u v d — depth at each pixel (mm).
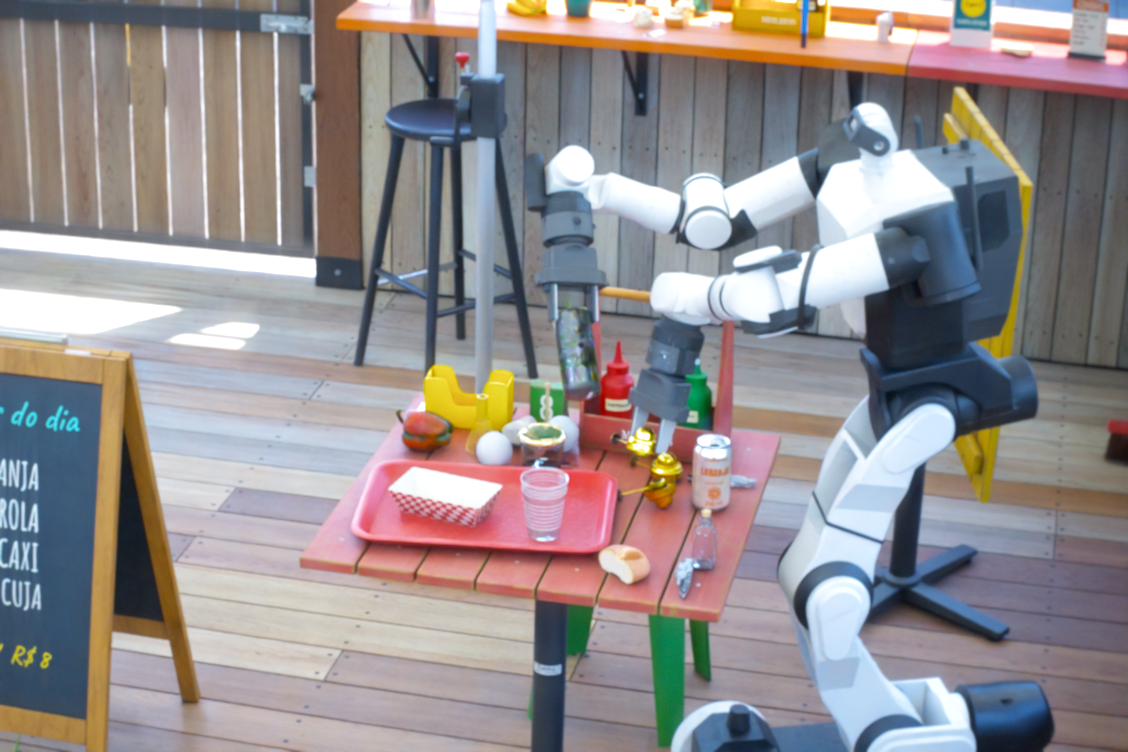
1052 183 6280
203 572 5317
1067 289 6387
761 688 4843
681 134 6523
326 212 6905
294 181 6991
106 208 7200
